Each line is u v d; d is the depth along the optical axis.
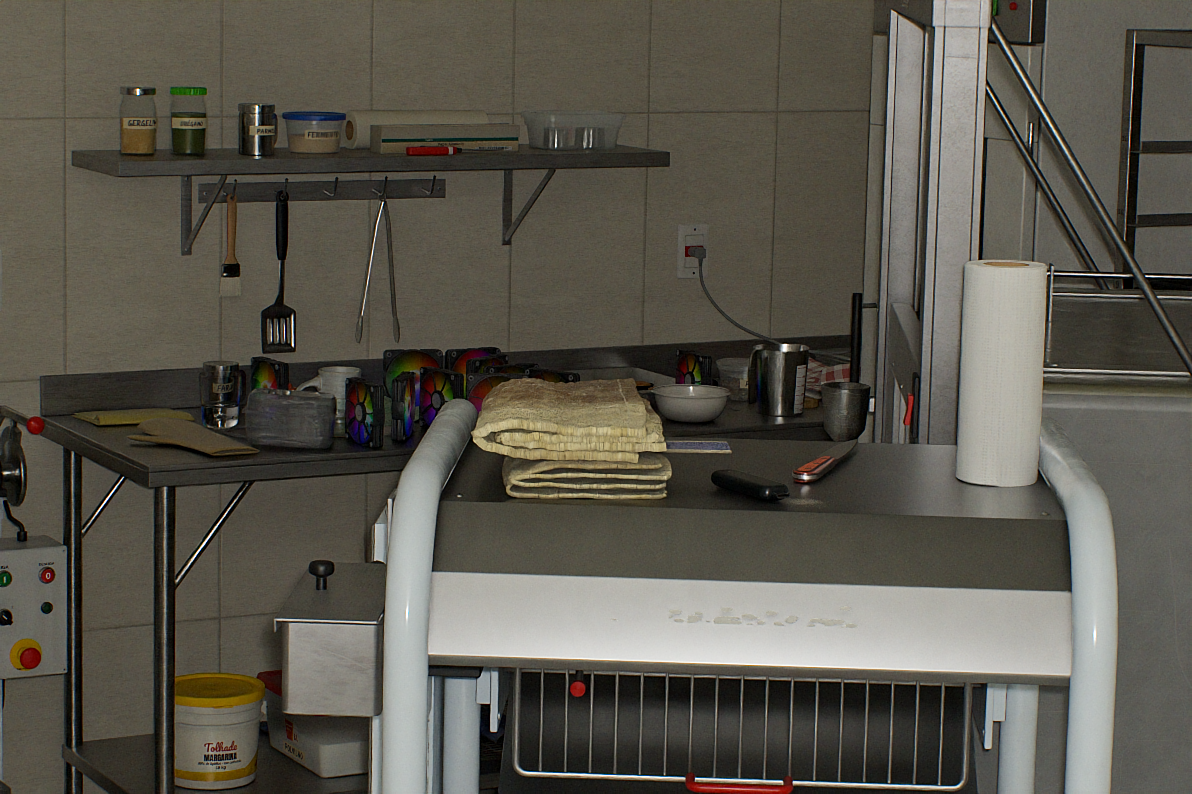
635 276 6.606
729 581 2.679
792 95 6.732
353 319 6.295
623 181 6.557
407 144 6.080
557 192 6.483
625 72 6.521
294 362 6.245
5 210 5.903
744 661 2.663
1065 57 5.336
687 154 6.624
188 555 6.194
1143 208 5.469
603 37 6.483
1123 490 3.427
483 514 2.753
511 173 6.419
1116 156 5.422
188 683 5.856
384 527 3.179
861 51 6.803
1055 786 3.482
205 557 6.212
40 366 5.983
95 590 6.107
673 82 6.581
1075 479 2.749
